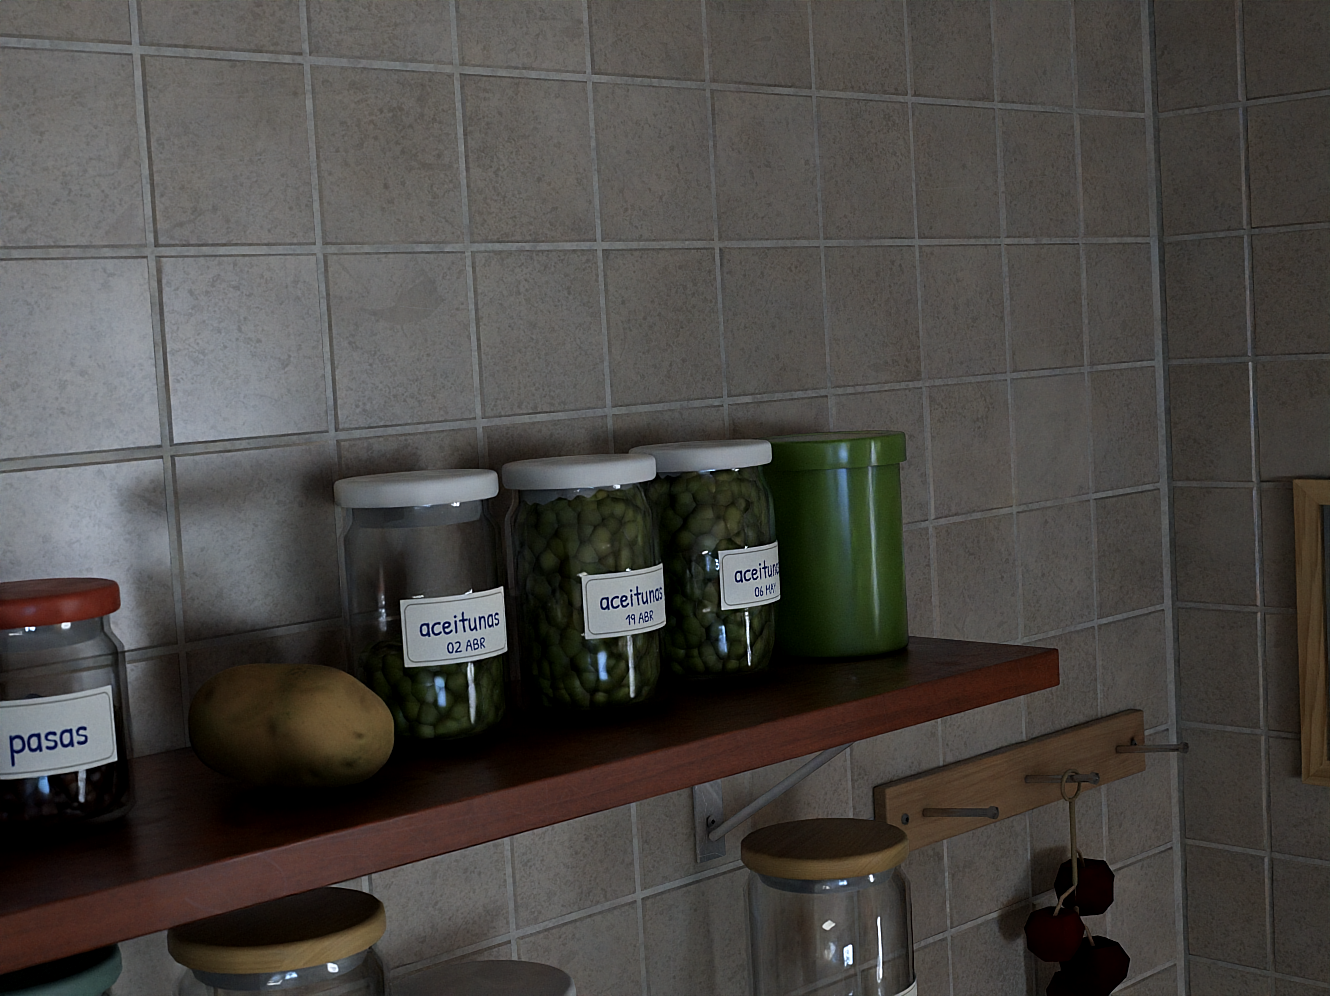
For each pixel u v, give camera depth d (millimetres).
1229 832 1612
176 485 994
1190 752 1632
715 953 1266
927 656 1143
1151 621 1607
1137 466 1589
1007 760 1453
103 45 963
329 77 1052
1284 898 1581
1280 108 1516
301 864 790
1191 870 1642
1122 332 1570
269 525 1032
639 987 1221
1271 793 1581
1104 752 1540
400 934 1095
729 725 974
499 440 1137
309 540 1049
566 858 1178
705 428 1251
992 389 1455
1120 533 1574
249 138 1019
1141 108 1584
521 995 992
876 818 1368
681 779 936
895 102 1374
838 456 1133
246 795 877
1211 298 1576
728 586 1068
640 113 1208
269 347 1030
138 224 976
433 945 1111
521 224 1145
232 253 1015
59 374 949
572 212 1171
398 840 823
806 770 1186
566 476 984
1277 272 1532
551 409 1163
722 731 960
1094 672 1553
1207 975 1640
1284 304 1531
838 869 1122
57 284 947
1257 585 1573
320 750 839
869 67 1353
